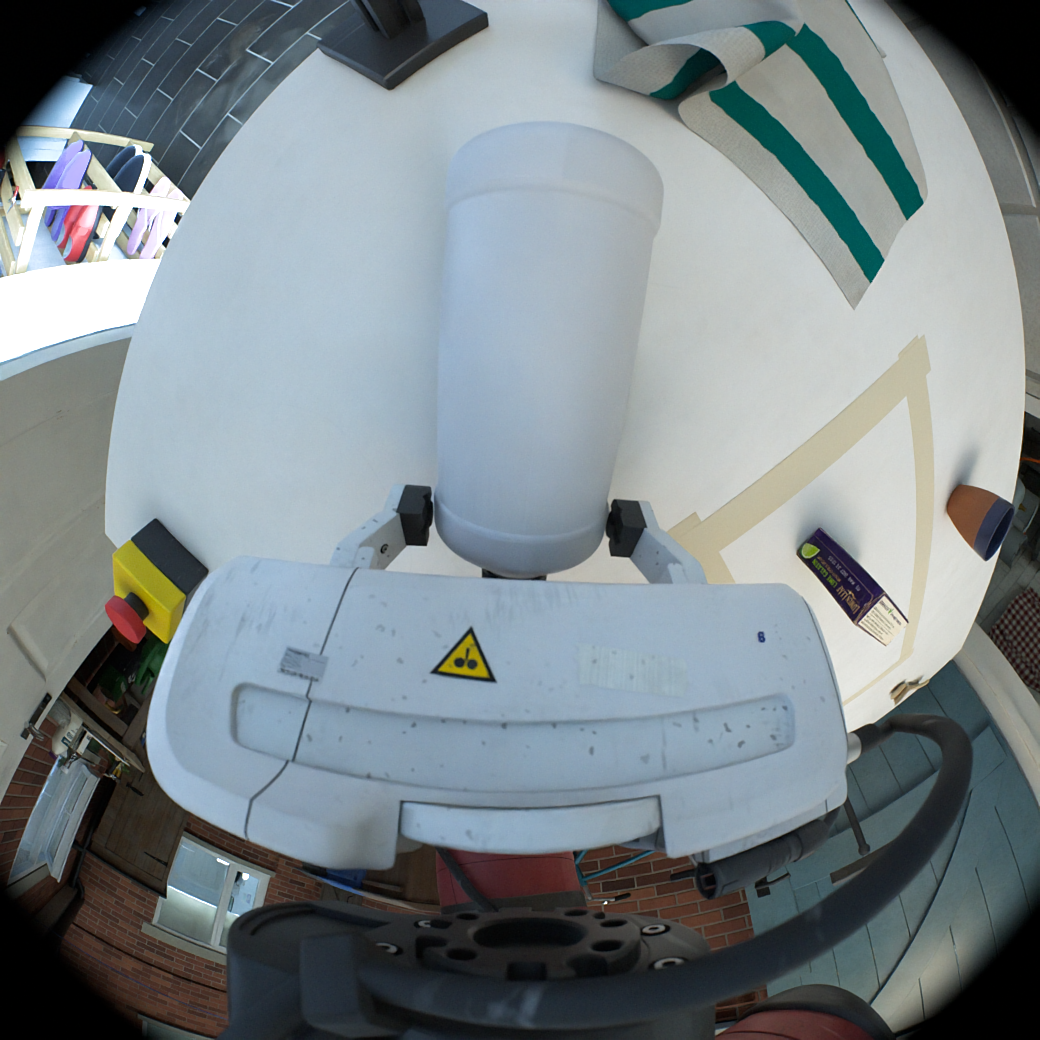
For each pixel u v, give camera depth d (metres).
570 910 0.058
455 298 0.087
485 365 0.090
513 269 0.075
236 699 0.061
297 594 0.081
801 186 0.090
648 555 0.127
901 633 0.286
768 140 0.079
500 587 0.092
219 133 0.350
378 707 0.066
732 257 0.119
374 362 0.147
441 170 0.101
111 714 0.489
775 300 0.127
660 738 0.069
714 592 0.097
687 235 0.116
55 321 0.170
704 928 0.825
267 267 0.116
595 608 0.089
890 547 0.208
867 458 0.168
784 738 0.067
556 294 0.077
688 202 0.107
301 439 0.165
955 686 0.448
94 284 0.244
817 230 0.101
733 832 0.050
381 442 0.167
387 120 0.084
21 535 0.197
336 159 0.092
